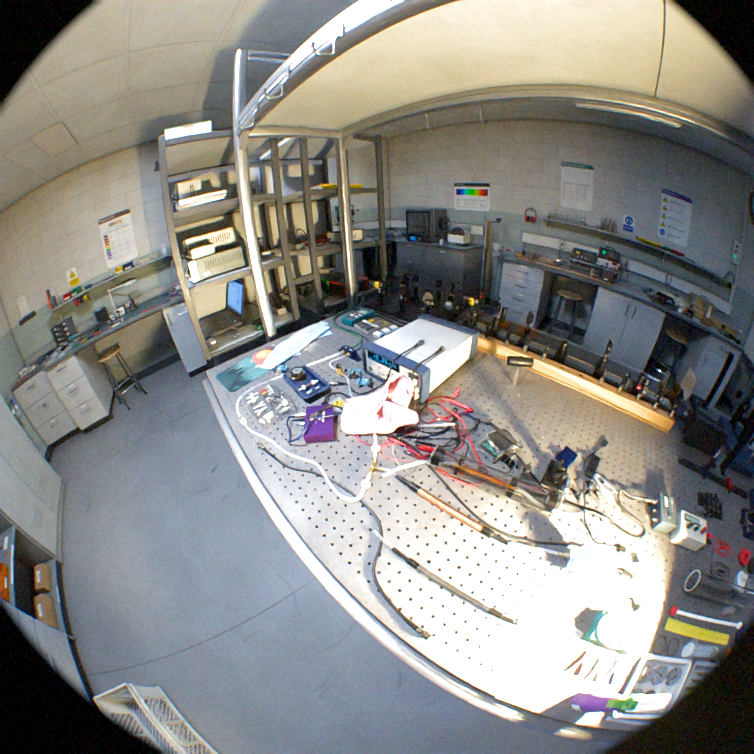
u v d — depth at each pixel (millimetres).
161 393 2162
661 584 162
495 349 922
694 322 1249
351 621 748
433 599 301
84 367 1428
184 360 2247
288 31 665
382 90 548
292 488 504
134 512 1019
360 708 346
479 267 3536
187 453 1549
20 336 884
